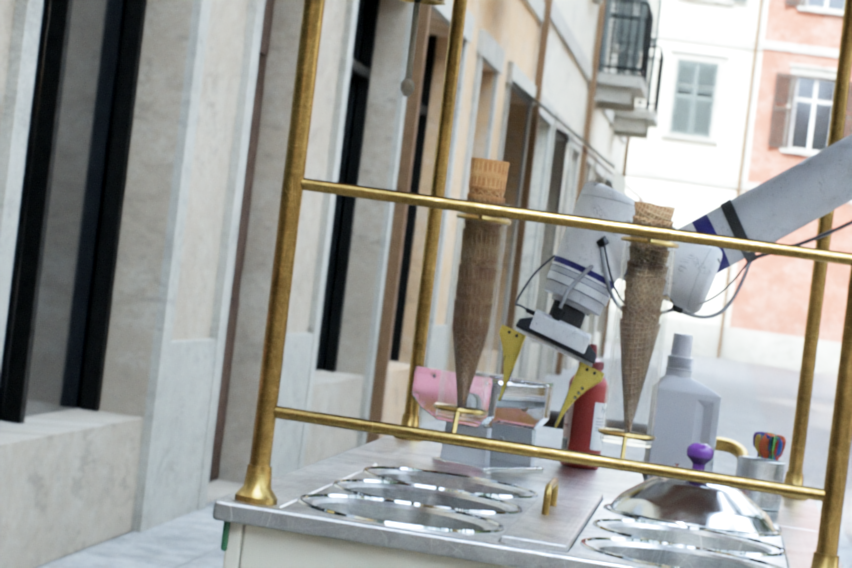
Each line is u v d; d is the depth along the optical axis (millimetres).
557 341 3415
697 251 3434
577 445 3859
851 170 3539
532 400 3662
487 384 3518
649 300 2665
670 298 3453
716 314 3549
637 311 2665
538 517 2901
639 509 3160
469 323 2694
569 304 3450
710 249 3447
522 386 3594
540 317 3410
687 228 3580
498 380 3529
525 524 2796
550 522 2861
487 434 3539
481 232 2691
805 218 3560
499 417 3703
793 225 3563
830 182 3541
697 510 3132
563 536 2723
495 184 2693
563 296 3409
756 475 3548
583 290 3432
